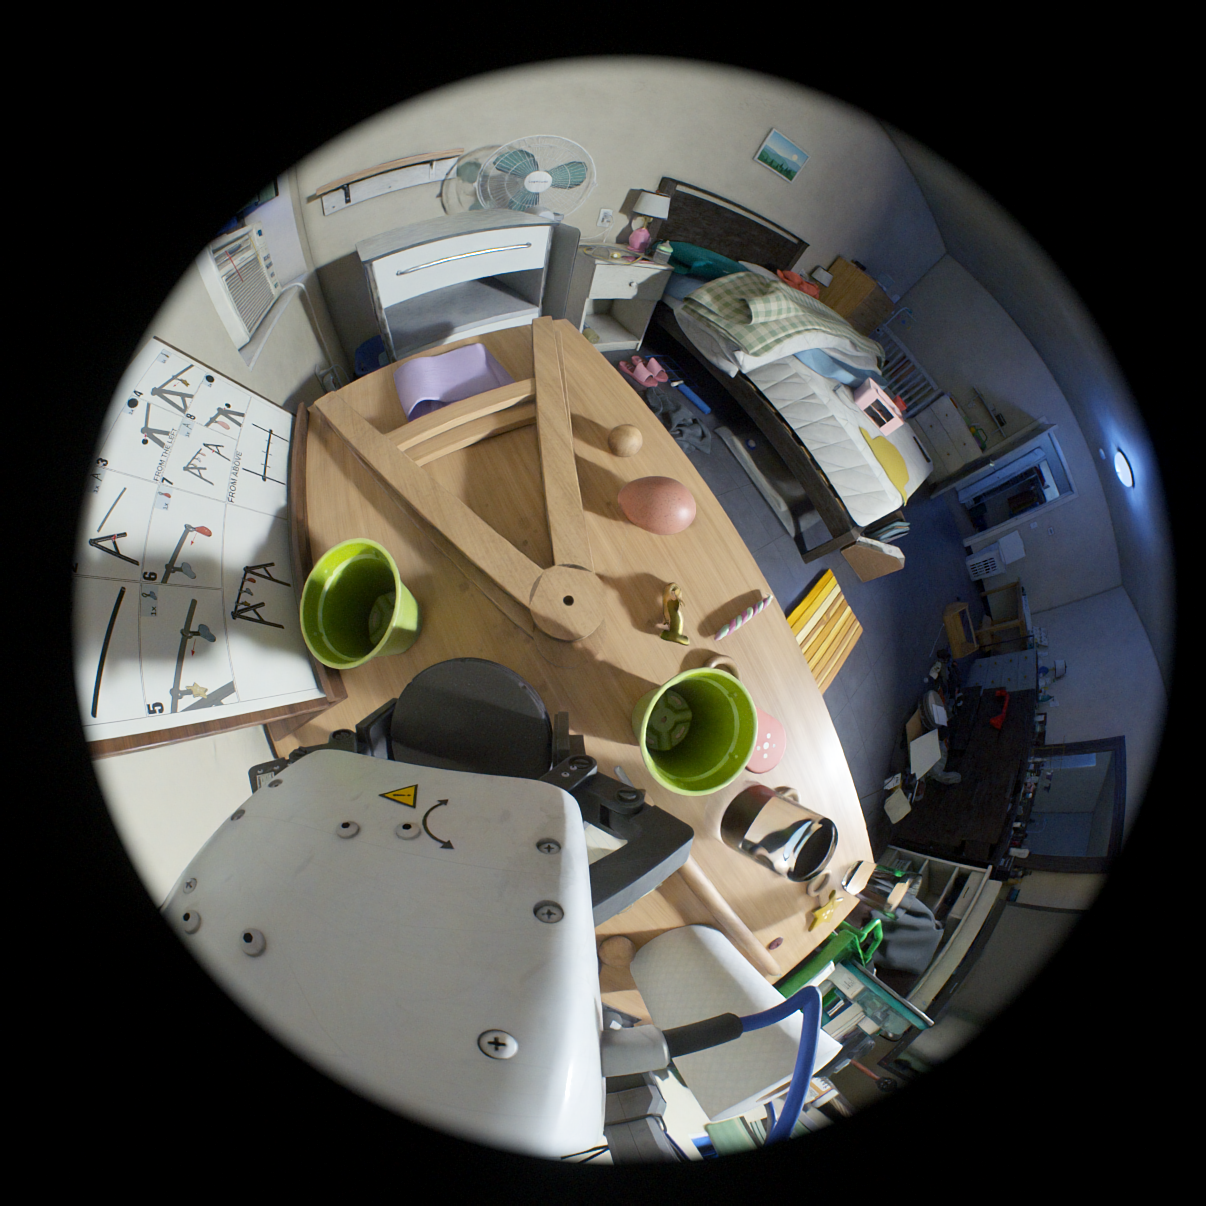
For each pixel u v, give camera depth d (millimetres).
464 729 118
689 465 360
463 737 117
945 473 2195
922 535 1991
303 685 172
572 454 280
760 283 760
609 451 334
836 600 1337
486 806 63
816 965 221
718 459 1372
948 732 1286
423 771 73
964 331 1055
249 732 144
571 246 432
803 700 329
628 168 405
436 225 246
